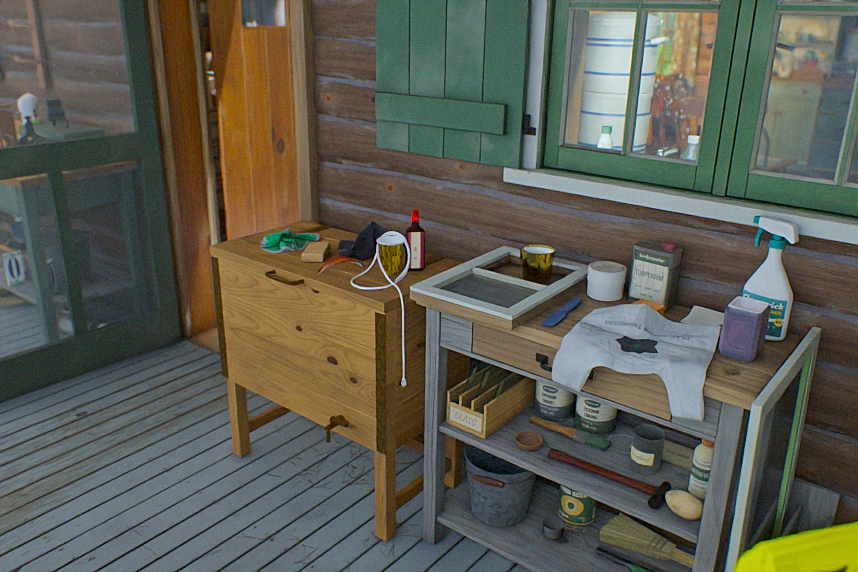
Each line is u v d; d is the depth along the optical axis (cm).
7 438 265.7
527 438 196.2
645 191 181.7
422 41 208.7
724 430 149.9
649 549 198.6
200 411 285.3
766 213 165.3
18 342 339.6
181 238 329.6
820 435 177.1
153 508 230.4
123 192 332.5
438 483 209.8
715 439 152.0
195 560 209.8
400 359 200.5
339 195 257.8
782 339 166.3
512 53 193.6
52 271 329.2
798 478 178.8
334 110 247.9
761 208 166.8
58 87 360.2
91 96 343.2
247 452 258.1
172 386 303.5
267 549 213.9
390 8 211.9
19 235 387.3
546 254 193.4
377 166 243.6
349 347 203.1
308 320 211.2
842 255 163.6
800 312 172.2
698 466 171.7
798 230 162.1
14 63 382.2
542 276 195.8
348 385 207.7
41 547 213.3
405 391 205.8
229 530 221.2
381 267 205.7
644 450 180.3
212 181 340.3
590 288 189.2
